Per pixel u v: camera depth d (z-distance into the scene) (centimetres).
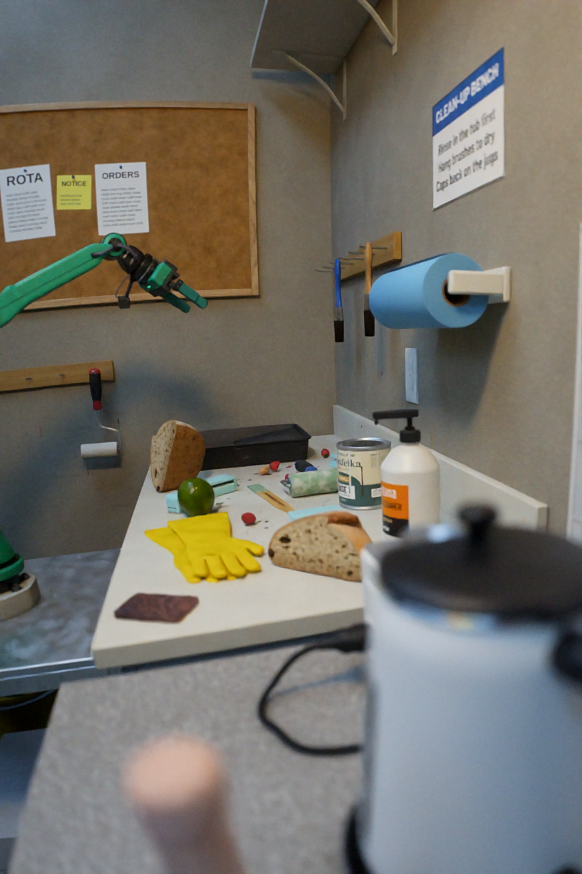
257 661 59.7
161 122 145.0
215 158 154.3
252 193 161.0
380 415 86.2
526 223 75.1
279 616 69.6
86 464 166.3
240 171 158.2
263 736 48.0
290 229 170.6
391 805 28.5
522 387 82.3
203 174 154.4
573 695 26.0
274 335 178.5
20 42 122.6
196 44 142.2
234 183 158.7
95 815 37.6
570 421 72.6
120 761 43.6
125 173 145.6
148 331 163.1
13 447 155.8
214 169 155.2
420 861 27.9
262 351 178.5
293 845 36.8
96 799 39.2
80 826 36.4
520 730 25.3
